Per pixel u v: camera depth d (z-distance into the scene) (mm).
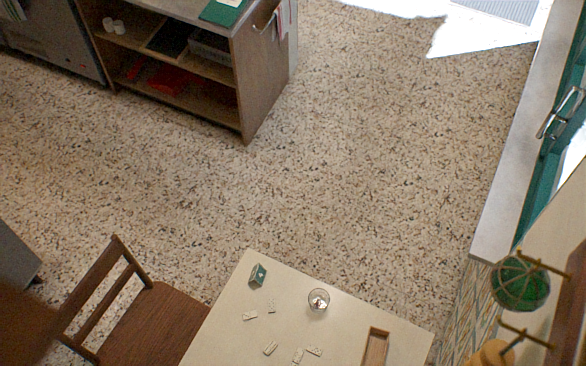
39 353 340
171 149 3100
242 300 1884
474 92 3323
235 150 3099
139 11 2990
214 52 2740
